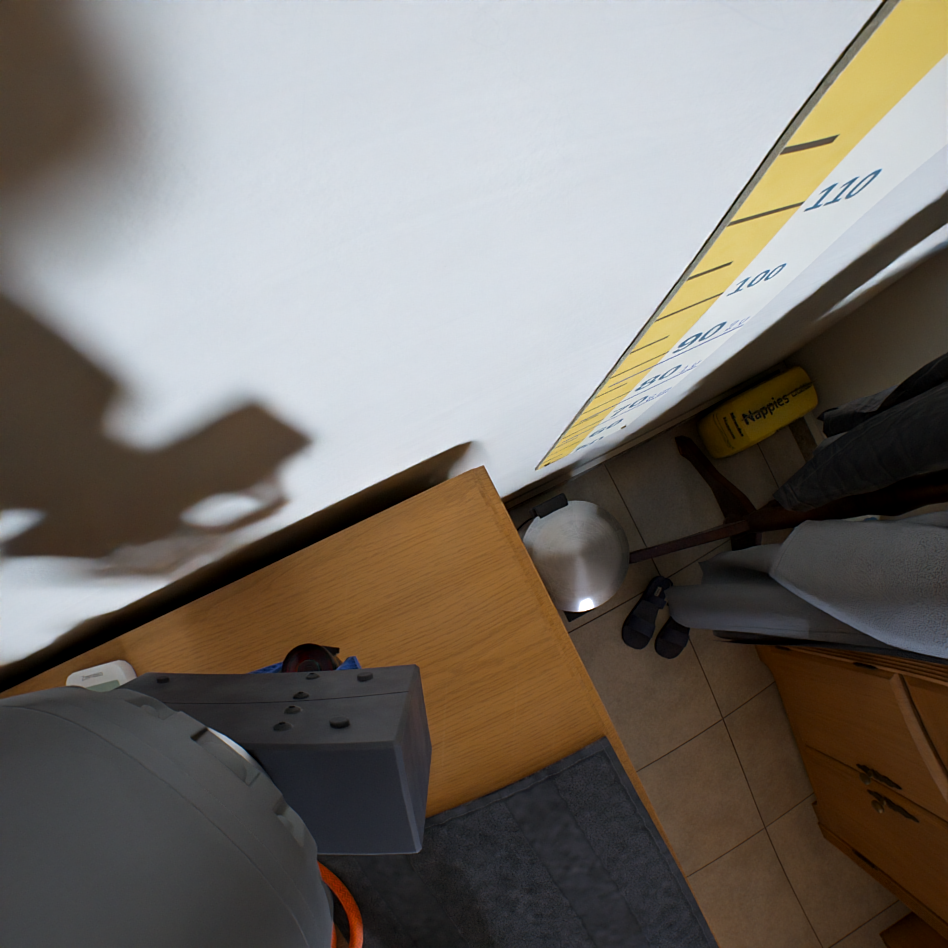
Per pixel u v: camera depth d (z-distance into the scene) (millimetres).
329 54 59
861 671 755
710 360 563
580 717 333
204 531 268
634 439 1185
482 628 343
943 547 380
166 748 74
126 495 171
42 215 58
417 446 320
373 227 109
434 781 323
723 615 872
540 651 341
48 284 70
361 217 103
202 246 86
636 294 233
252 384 150
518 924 296
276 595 345
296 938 61
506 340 217
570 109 93
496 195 117
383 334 162
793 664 1010
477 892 302
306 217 95
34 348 80
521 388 303
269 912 59
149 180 64
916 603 401
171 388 127
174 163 64
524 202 124
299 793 123
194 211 77
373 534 353
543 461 695
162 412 135
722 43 83
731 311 342
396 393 217
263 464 219
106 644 334
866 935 1046
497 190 115
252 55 54
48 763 54
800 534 633
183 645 337
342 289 127
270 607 343
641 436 1188
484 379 255
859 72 104
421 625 343
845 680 812
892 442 458
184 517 230
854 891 1066
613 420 629
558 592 936
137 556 247
